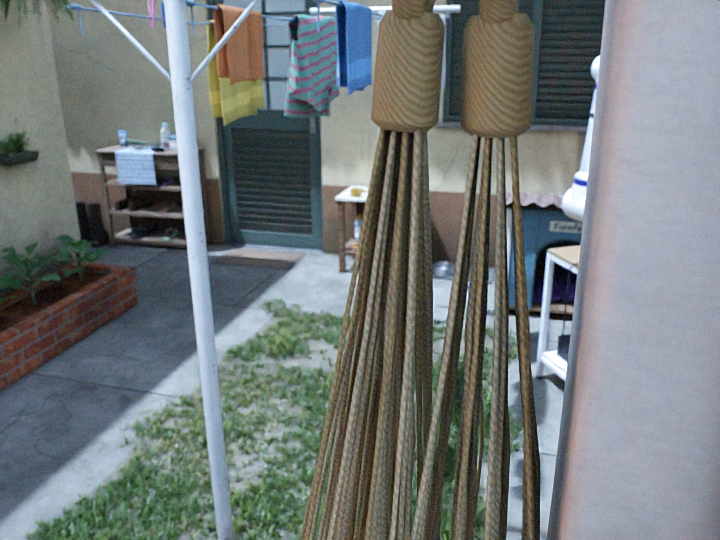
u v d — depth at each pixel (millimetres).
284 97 4984
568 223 3762
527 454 334
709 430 268
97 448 2774
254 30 1878
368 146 4863
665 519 287
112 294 4009
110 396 3179
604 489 290
